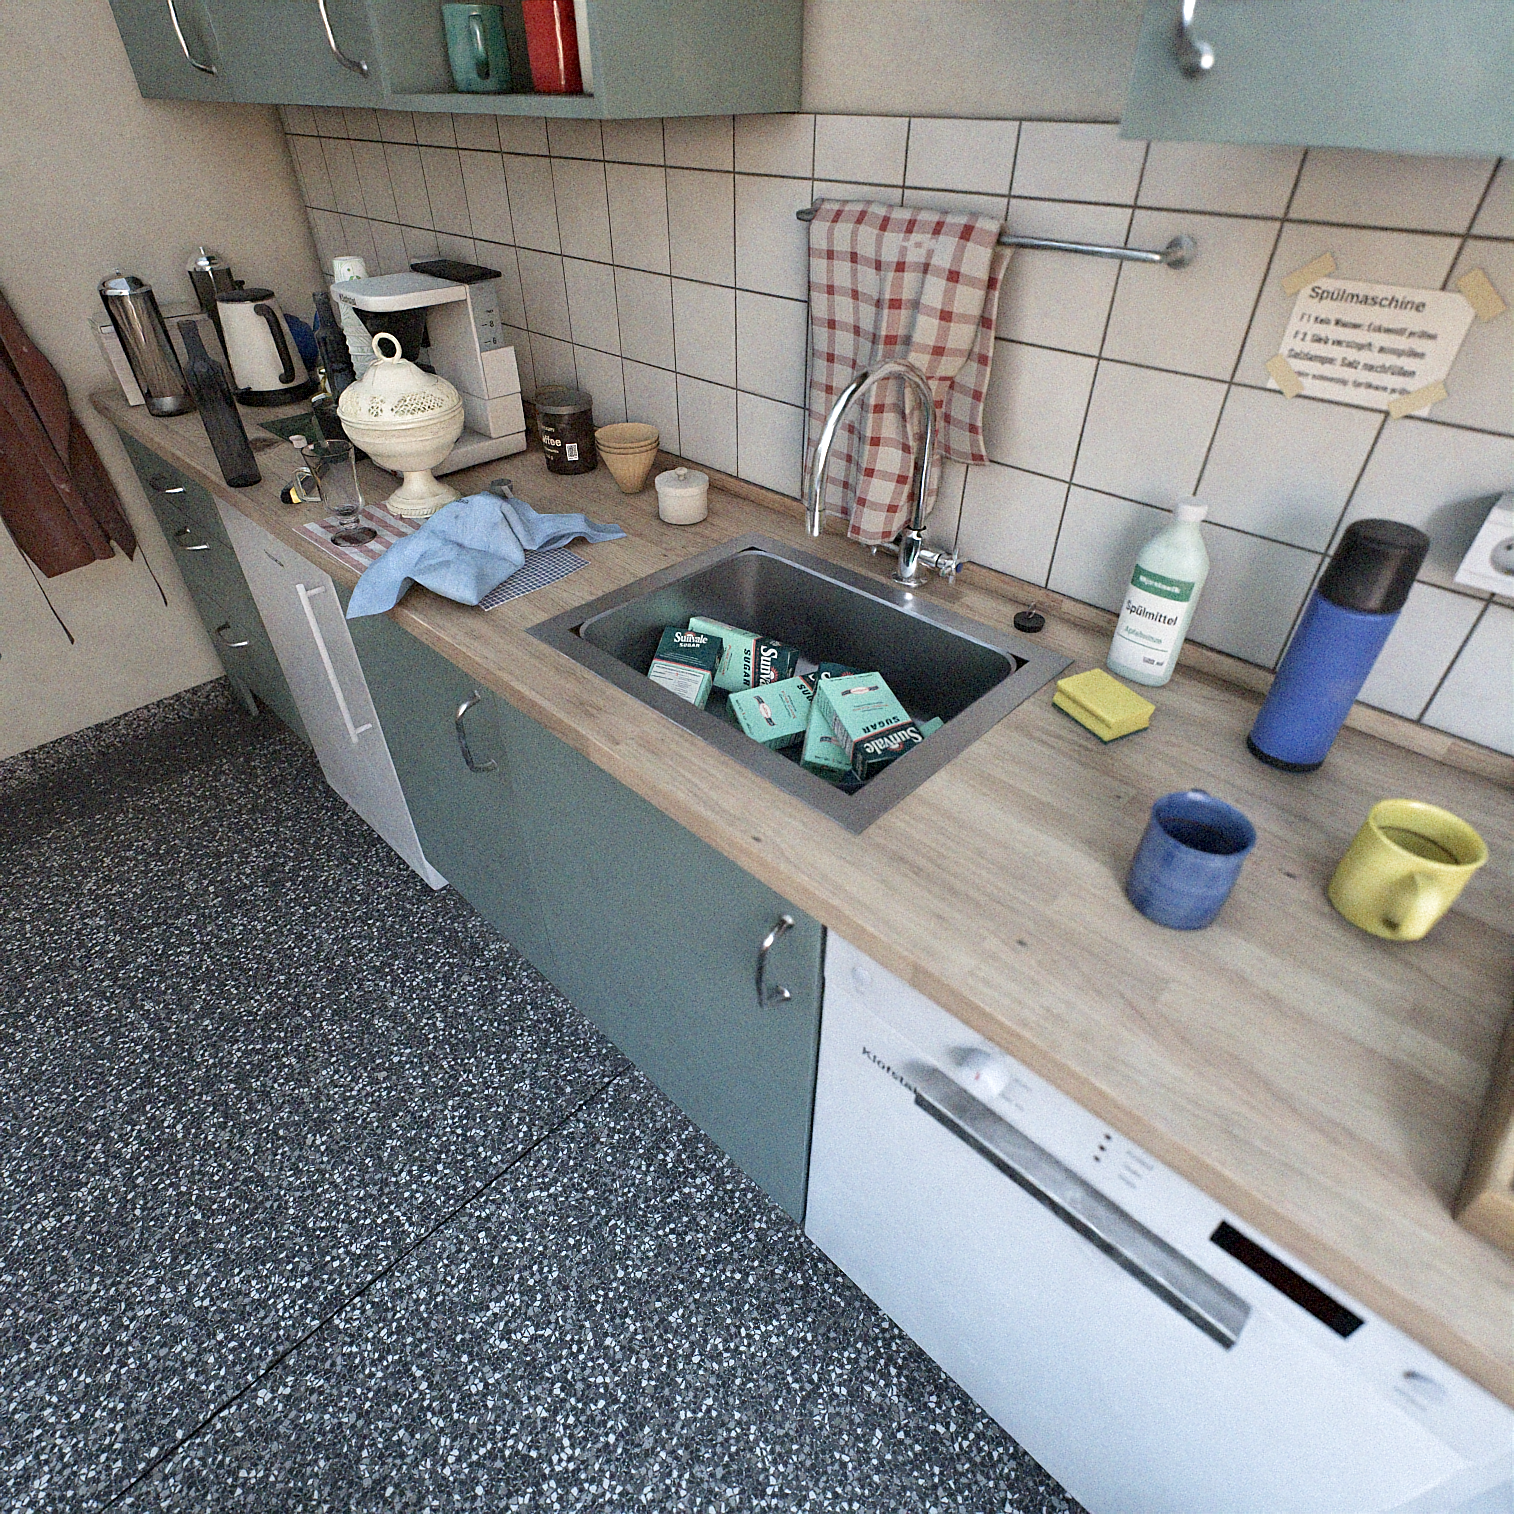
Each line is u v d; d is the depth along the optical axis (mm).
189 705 2535
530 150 1536
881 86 1065
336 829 2189
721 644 1286
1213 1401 773
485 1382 1263
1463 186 746
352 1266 1387
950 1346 1115
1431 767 944
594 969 1422
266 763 2399
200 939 1911
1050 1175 761
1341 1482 701
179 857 2112
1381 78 525
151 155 1959
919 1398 1247
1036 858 836
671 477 1448
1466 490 837
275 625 1890
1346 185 799
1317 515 934
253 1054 1687
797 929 906
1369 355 842
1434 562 880
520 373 1867
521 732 1189
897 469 1178
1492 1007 702
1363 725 989
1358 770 940
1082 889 804
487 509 1312
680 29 983
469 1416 1231
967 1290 1011
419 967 1850
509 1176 1499
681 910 1085
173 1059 1679
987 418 1153
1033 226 1005
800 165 1179
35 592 2152
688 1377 1267
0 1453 1200
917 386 1091
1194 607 1005
